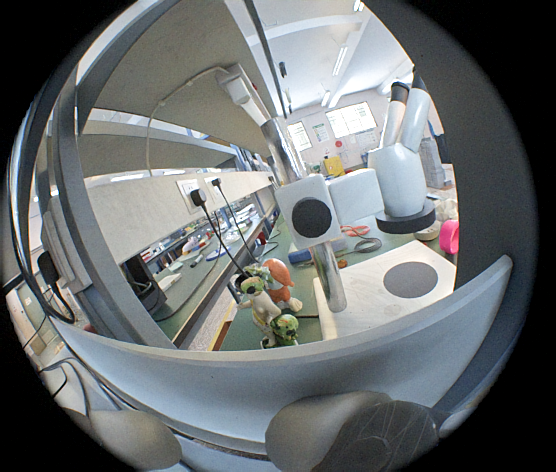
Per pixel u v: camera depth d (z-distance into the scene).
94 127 0.242
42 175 0.129
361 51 2.110
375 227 0.510
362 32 1.468
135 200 0.248
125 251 0.209
